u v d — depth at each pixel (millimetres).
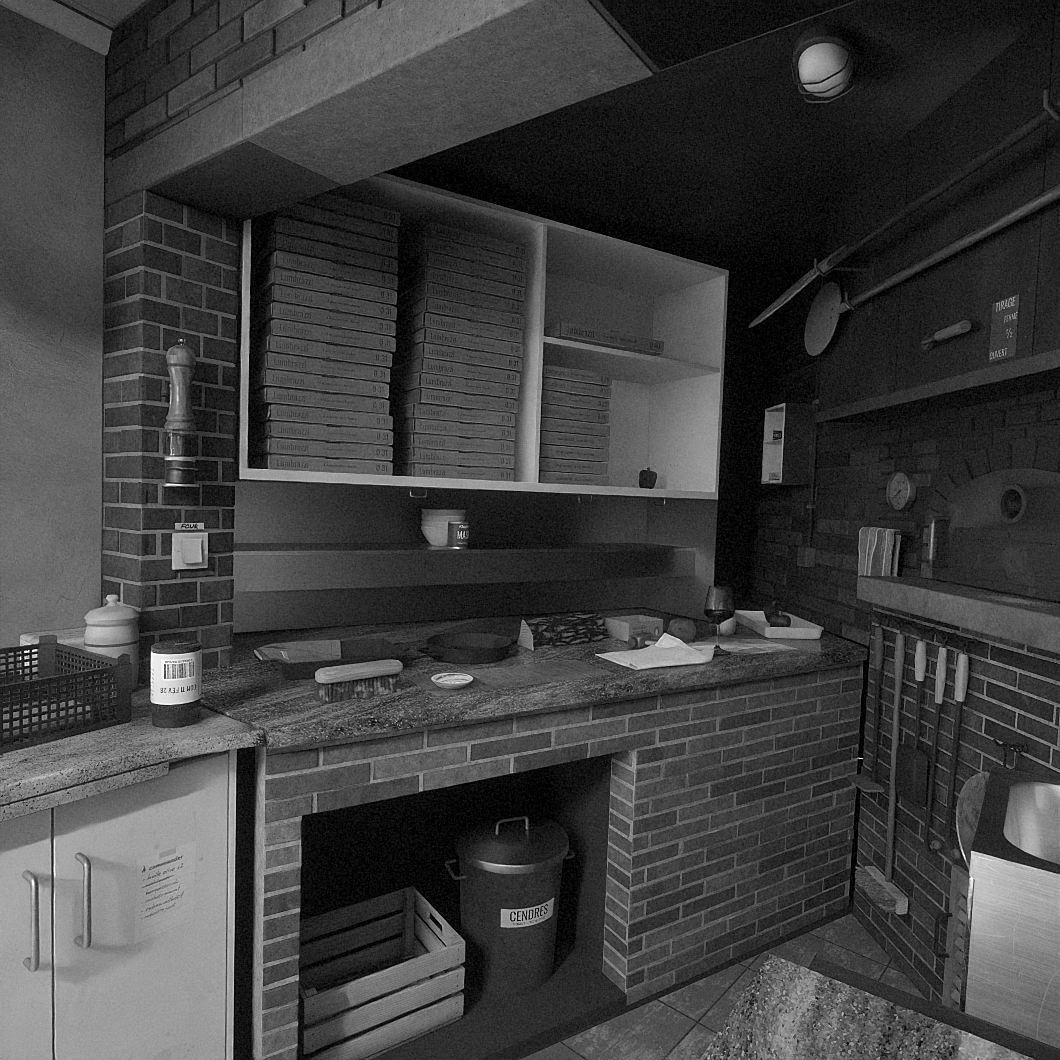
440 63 1074
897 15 1358
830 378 2149
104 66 1661
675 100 1676
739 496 3338
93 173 1657
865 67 1523
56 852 1123
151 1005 1260
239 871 1699
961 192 1565
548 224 2213
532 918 1850
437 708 1500
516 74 1095
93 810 1164
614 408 2885
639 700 1850
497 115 1215
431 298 2068
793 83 1591
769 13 941
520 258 2204
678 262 2512
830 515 2615
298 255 1844
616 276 2692
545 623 2171
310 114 1232
